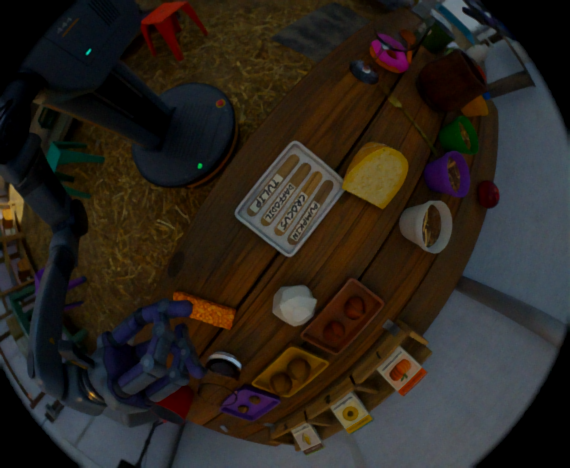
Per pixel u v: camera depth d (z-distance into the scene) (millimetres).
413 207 306
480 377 160
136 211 1092
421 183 329
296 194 316
